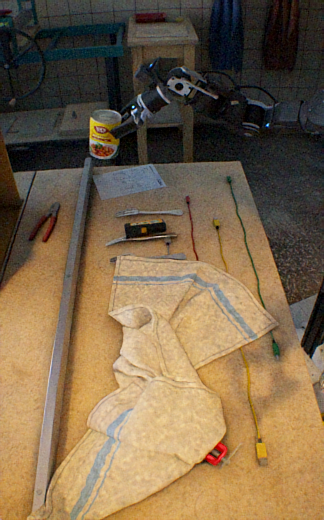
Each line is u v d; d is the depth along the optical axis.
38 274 1.098
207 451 0.702
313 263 2.205
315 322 1.163
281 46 2.875
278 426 0.773
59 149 3.195
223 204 1.282
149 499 0.687
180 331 0.942
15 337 0.953
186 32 2.403
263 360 0.883
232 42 2.843
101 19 2.811
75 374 0.878
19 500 0.688
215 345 0.903
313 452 0.730
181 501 0.682
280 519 0.648
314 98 0.896
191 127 2.714
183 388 0.787
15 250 1.169
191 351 0.900
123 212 1.256
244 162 2.952
